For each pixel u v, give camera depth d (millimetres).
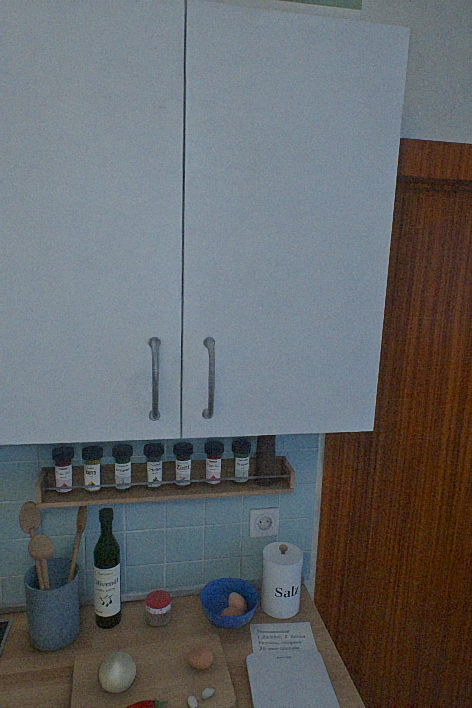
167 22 751
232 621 1159
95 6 729
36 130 747
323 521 1353
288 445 1300
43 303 799
